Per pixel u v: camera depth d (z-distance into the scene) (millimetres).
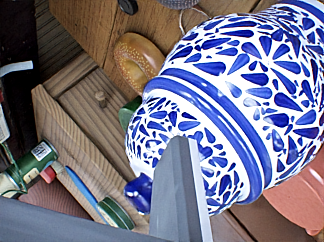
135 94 755
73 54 1106
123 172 864
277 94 280
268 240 583
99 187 935
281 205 483
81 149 834
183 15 503
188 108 288
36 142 1425
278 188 464
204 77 291
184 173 146
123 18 614
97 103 895
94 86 904
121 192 824
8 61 819
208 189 284
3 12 670
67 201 1329
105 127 883
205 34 307
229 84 283
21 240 90
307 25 324
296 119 285
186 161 152
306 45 305
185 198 136
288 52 289
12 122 977
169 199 143
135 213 834
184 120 284
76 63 892
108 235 99
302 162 307
